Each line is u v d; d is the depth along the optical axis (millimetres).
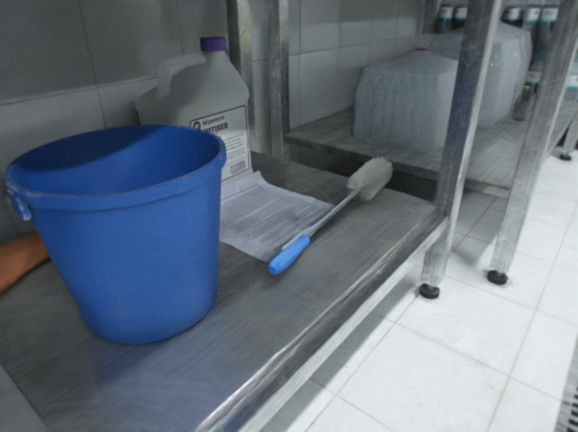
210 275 474
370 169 771
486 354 704
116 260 380
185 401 388
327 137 1097
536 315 789
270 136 1182
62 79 701
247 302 516
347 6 1287
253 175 828
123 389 400
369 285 563
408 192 1298
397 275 603
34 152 442
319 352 462
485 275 905
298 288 540
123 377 413
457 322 776
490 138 1079
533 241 1030
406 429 582
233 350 445
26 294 533
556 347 715
